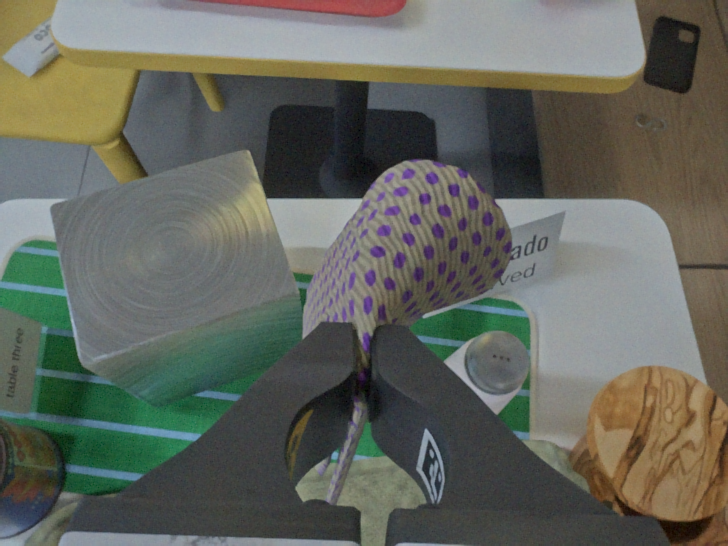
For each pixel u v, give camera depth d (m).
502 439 0.117
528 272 0.493
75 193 1.355
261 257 0.346
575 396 0.471
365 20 0.617
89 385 0.456
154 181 0.363
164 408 0.452
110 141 0.934
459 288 0.181
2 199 1.342
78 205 0.355
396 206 0.166
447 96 1.504
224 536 0.084
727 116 0.947
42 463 0.400
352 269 0.159
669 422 0.399
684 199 0.883
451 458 0.112
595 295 0.505
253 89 1.490
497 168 1.302
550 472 0.110
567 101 0.946
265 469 0.106
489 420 0.122
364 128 1.183
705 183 0.895
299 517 0.087
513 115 1.188
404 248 0.160
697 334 0.800
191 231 0.351
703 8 1.038
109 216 0.353
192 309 0.332
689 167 0.906
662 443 0.394
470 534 0.087
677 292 0.509
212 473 0.105
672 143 0.922
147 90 1.476
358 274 0.156
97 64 0.607
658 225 0.535
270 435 0.114
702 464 0.389
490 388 0.364
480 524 0.088
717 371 0.781
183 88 1.482
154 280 0.338
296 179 1.369
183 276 0.340
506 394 0.372
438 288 0.171
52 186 1.360
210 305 0.333
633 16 0.634
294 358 0.137
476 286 0.189
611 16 0.632
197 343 0.354
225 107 1.465
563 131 0.923
